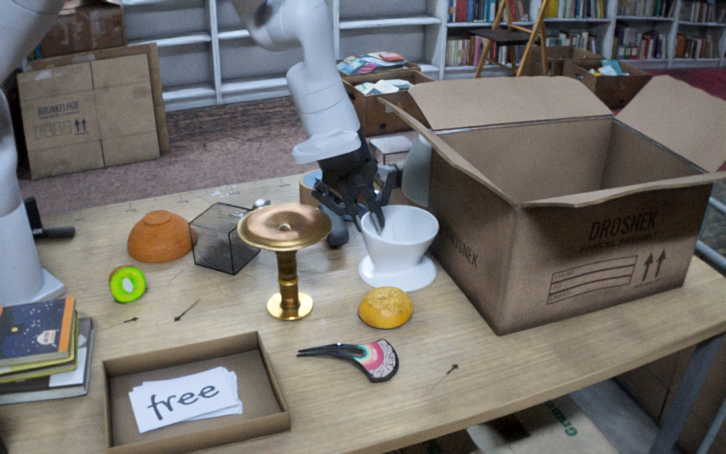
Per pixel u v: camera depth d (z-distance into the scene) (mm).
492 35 3751
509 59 4565
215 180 2923
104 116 3013
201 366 746
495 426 1327
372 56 3950
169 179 2937
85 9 2885
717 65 5373
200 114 3767
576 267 793
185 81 4022
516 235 727
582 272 803
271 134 3450
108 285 899
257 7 731
